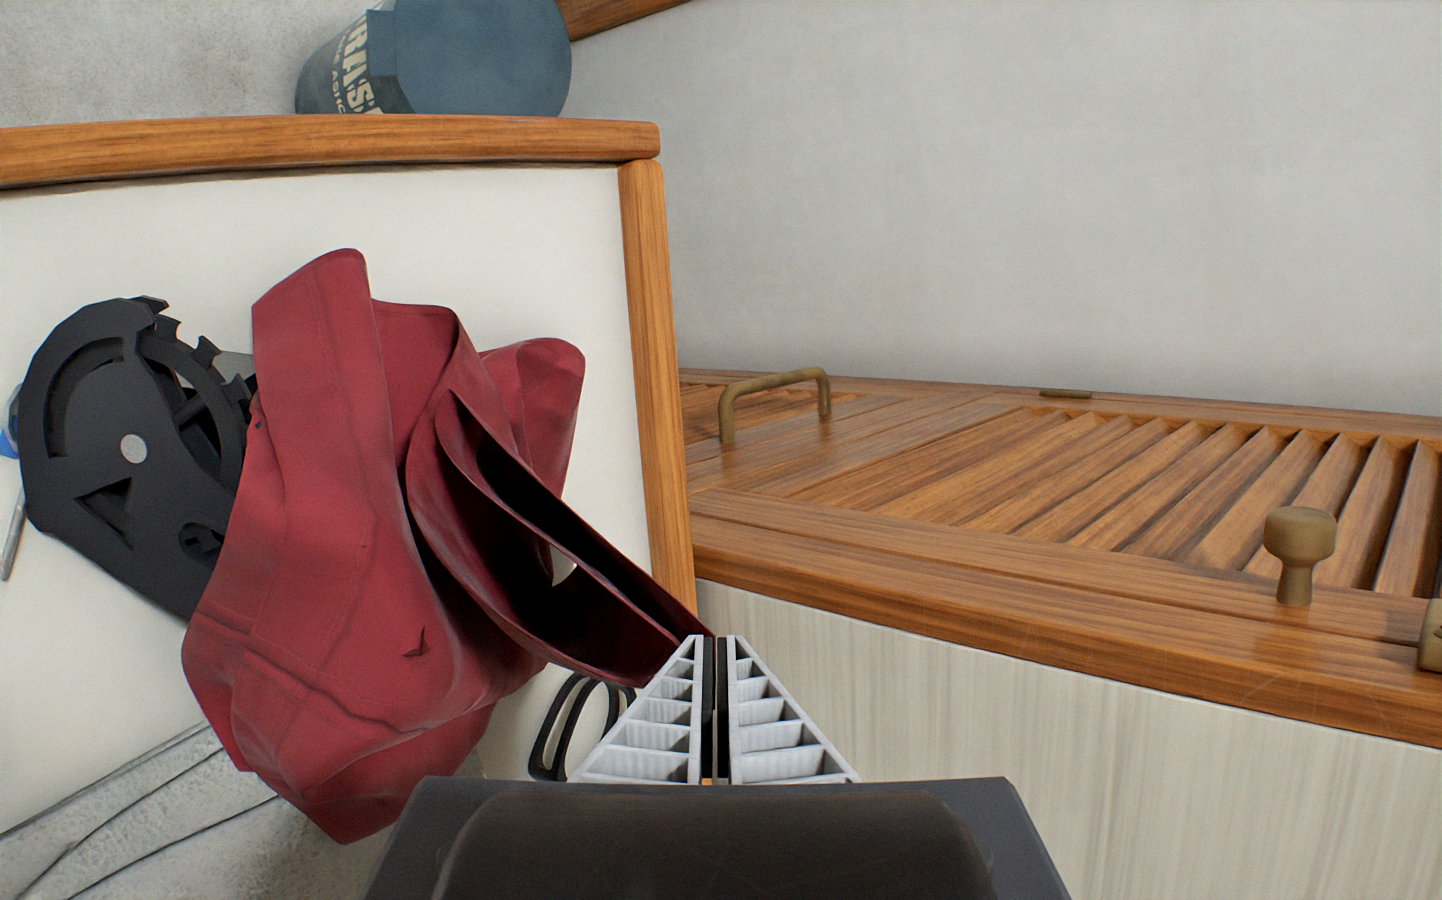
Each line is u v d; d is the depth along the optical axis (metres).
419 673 0.243
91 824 0.236
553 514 0.340
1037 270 0.756
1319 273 0.595
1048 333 0.761
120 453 0.219
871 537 0.412
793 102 0.897
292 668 0.236
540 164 0.352
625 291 0.389
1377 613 0.273
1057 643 0.301
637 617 0.251
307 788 0.235
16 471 0.227
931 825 0.058
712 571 0.415
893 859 0.054
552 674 0.378
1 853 0.217
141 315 0.207
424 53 0.893
